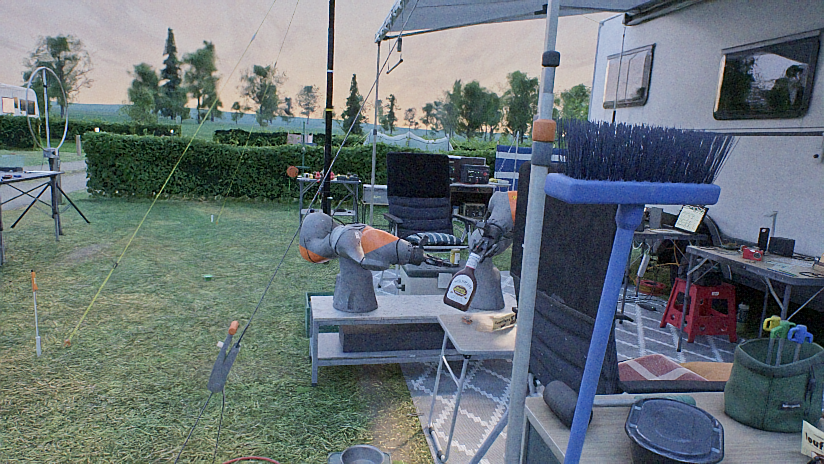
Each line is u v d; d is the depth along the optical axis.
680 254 4.567
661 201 0.734
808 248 3.337
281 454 2.141
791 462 0.954
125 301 3.856
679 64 4.561
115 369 2.797
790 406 1.038
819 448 0.941
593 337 0.809
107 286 4.163
